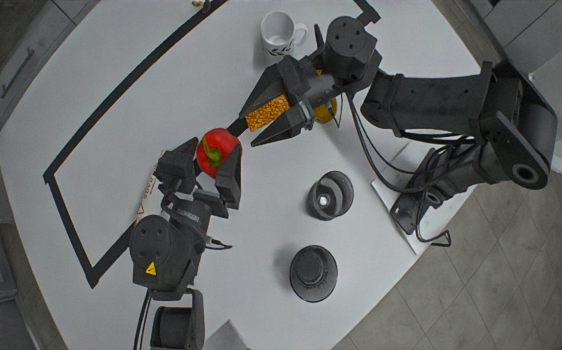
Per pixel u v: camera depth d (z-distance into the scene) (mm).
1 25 573
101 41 705
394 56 697
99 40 705
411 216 630
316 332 637
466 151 338
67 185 667
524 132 265
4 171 671
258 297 644
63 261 648
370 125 680
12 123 686
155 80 691
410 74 693
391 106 403
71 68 698
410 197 643
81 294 641
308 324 639
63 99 690
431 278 1398
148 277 297
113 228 657
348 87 424
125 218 659
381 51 698
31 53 683
